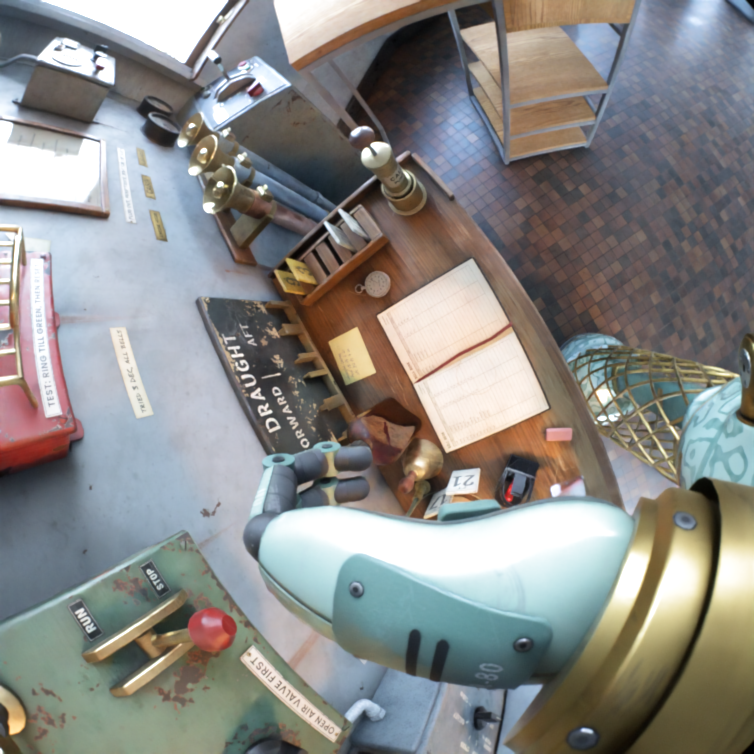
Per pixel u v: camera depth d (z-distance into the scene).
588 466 0.437
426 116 1.229
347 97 1.251
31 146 0.215
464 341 0.507
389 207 0.534
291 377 0.535
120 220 0.370
